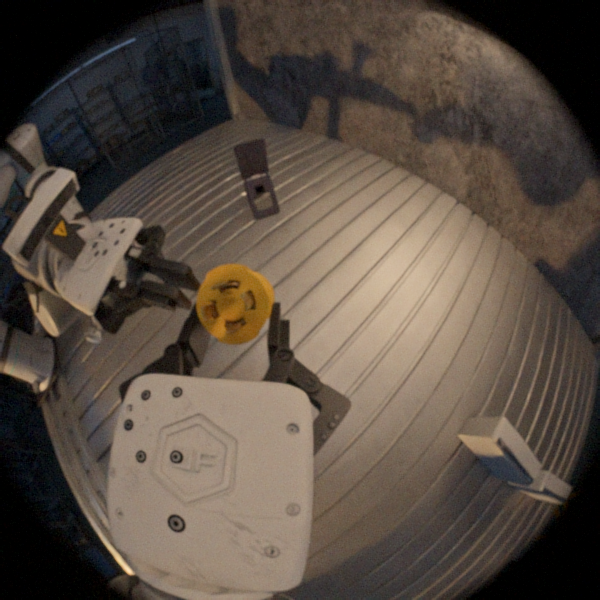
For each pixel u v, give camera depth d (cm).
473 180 42.0
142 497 5.5
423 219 47.4
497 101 20.8
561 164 17.6
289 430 8.7
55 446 26.2
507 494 19.7
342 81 44.6
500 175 34.4
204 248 47.5
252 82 63.4
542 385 27.6
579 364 26.3
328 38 32.4
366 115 50.5
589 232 18.8
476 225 46.4
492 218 44.6
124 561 15.3
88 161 325.8
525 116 17.9
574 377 25.5
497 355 32.4
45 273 14.9
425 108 36.6
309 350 36.4
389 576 16.9
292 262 43.9
